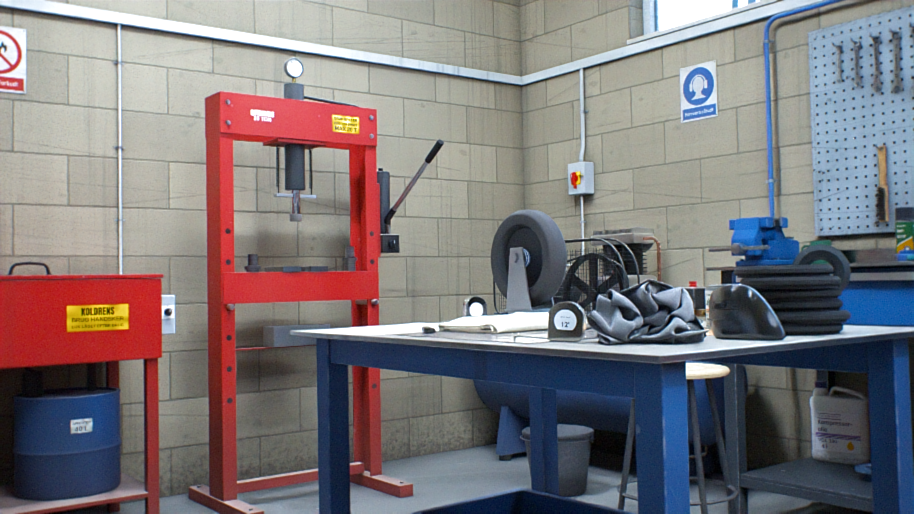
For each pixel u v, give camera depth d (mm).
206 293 3913
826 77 3583
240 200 4025
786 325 1286
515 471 4133
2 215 3442
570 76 4757
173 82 3864
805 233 3675
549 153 4882
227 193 3514
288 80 4192
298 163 3736
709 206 4050
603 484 3836
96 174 3656
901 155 3344
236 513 3346
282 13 4188
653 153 4308
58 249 3557
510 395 4313
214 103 3548
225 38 3989
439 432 4625
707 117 4057
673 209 4211
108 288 3093
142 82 3784
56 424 3081
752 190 3874
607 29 4550
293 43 4189
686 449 1080
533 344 1219
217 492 3500
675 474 1066
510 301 1855
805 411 3670
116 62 3715
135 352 3139
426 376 4591
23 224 3485
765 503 3461
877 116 3417
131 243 3729
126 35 3752
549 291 1798
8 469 3418
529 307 1809
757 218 3000
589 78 4647
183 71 3892
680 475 1072
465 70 4795
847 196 3510
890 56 3379
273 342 3630
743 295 1234
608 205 4537
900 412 1386
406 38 4603
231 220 3519
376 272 3898
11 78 3477
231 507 3382
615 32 4507
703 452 3675
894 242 3385
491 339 1321
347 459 1707
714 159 4031
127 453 3684
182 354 3838
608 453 4515
